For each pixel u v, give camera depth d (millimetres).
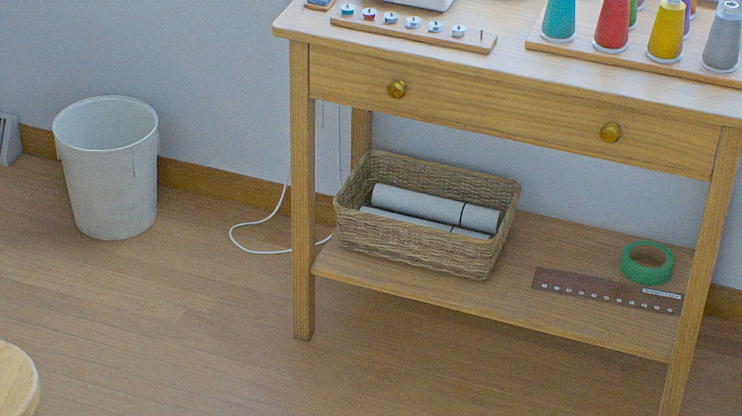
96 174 2834
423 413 2526
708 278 2247
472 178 2679
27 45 3066
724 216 2166
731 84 2108
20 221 3015
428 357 2661
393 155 2716
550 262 2615
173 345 2671
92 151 2788
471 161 2801
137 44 2946
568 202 2772
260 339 2694
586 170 2710
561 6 2157
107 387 2563
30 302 2773
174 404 2529
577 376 2626
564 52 2183
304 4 2307
